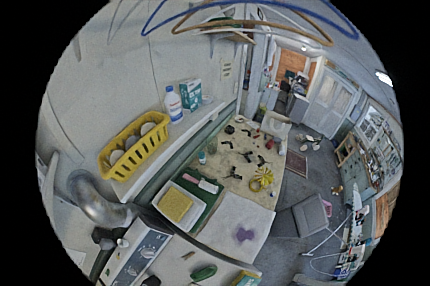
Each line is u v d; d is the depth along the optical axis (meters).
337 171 1.627
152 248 0.292
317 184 1.481
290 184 1.537
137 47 0.147
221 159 0.765
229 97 0.898
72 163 0.088
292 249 0.821
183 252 0.353
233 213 0.525
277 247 0.897
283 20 0.510
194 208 0.412
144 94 0.271
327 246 0.613
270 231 1.061
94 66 0.070
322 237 0.784
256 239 0.419
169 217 0.356
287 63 2.676
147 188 0.435
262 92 2.716
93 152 0.164
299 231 0.579
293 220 0.694
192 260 0.327
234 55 0.618
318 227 0.463
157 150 0.278
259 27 0.694
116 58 0.116
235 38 0.404
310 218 0.560
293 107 2.369
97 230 0.135
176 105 0.316
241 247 0.393
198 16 0.202
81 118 0.100
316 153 2.016
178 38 0.235
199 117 0.386
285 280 0.461
